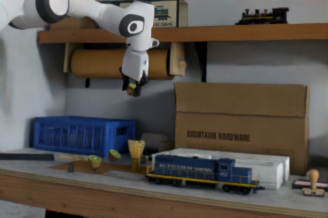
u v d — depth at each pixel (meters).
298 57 1.924
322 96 1.853
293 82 1.913
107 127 1.875
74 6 1.304
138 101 2.195
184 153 1.569
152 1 2.031
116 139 1.956
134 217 1.273
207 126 1.742
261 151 1.639
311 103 1.865
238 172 1.254
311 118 1.853
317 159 1.812
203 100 1.764
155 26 2.001
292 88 1.628
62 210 1.372
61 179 1.391
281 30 1.683
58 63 2.331
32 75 2.125
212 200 1.188
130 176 1.416
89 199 1.342
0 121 1.905
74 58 2.120
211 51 2.092
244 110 1.693
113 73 2.039
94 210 1.328
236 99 1.710
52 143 1.968
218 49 2.080
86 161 1.725
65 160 1.733
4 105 1.934
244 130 1.679
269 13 1.854
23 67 2.066
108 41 1.985
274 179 1.321
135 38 1.570
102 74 2.068
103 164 1.672
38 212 0.980
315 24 1.636
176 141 1.781
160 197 1.249
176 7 1.978
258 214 1.137
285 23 1.819
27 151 1.929
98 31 2.017
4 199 1.470
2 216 0.923
